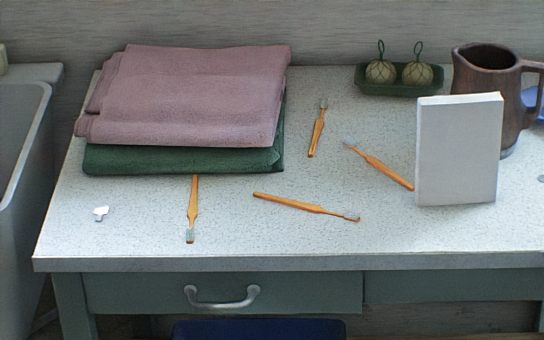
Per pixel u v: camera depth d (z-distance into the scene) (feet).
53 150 7.358
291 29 7.338
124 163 6.420
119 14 7.316
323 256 5.817
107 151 6.493
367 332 8.716
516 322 8.620
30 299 6.890
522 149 6.545
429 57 7.414
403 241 5.877
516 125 6.333
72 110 7.722
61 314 6.197
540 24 7.252
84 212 6.192
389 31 7.321
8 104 7.347
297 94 7.152
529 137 6.648
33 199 6.818
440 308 8.564
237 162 6.378
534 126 6.746
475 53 6.415
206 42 7.409
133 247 5.919
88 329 6.250
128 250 5.899
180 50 7.191
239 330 7.962
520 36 7.305
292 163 6.512
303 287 6.017
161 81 6.785
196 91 6.706
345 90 7.171
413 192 6.233
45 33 7.406
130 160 6.430
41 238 6.010
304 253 5.829
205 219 6.099
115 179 6.445
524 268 5.978
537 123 6.772
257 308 6.106
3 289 6.441
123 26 7.363
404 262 5.822
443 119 5.833
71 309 6.175
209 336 7.994
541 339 8.301
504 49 6.366
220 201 6.231
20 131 7.437
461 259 5.801
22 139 7.464
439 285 6.057
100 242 5.964
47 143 7.143
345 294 6.034
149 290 6.063
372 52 7.409
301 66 7.449
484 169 6.016
